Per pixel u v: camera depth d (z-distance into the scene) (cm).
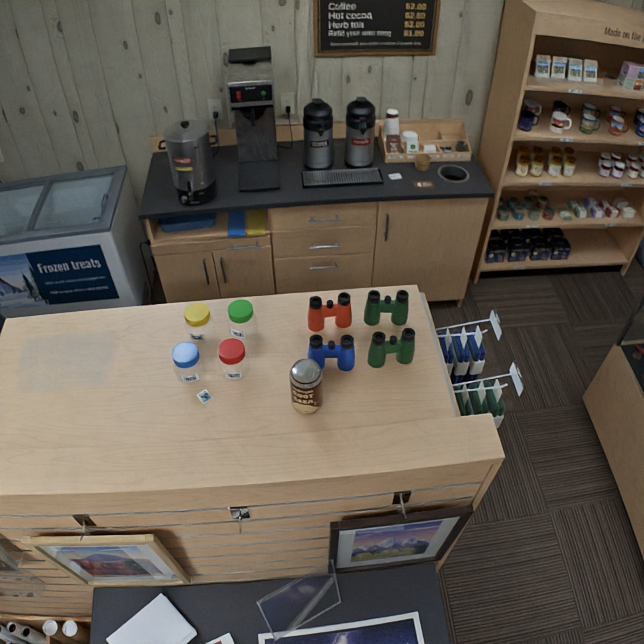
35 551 115.0
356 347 126.6
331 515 120.5
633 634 212.0
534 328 333.3
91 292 297.4
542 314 340.9
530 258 354.3
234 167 290.2
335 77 282.5
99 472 105.1
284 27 258.4
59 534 119.0
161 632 139.7
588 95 294.6
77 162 303.8
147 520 114.8
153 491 103.2
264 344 127.4
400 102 296.9
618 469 253.4
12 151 290.8
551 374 310.2
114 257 280.6
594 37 230.9
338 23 257.4
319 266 305.6
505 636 218.0
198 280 304.6
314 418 114.5
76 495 102.6
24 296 293.5
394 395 117.9
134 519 114.0
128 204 304.4
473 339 141.4
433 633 142.1
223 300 136.7
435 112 303.2
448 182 279.8
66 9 234.4
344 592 150.7
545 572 236.0
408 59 277.0
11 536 119.4
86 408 116.2
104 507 108.5
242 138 277.7
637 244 342.6
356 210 278.4
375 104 296.9
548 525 251.2
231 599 149.4
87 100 275.2
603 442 268.0
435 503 121.6
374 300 125.0
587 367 312.9
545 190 348.7
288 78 280.6
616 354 252.3
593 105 286.8
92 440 111.0
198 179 255.7
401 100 296.0
